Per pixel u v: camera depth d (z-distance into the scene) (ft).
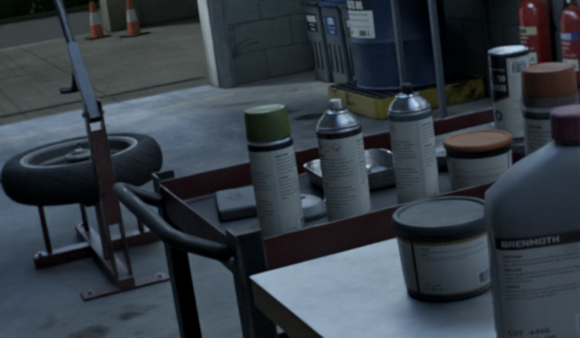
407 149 5.040
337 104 4.877
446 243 3.410
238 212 5.384
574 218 2.662
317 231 4.661
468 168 5.160
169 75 28.719
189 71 28.951
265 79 25.910
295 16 25.917
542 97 3.814
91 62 33.892
